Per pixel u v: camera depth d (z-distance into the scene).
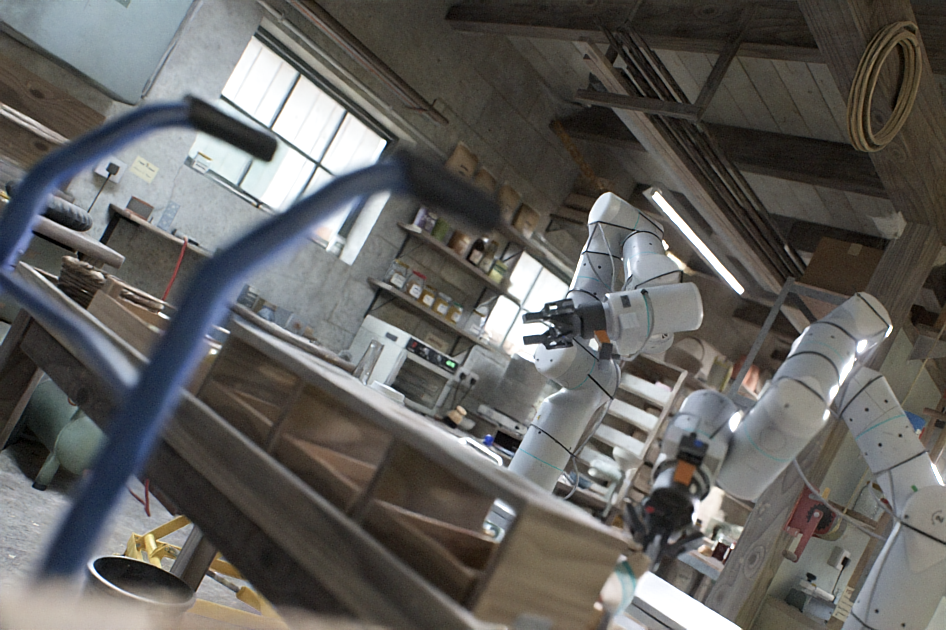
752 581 2.948
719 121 3.993
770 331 6.573
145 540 2.514
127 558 1.820
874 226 4.243
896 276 3.017
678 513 1.206
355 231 4.172
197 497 1.101
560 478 5.164
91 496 0.465
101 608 0.215
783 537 2.982
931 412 2.935
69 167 0.696
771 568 3.002
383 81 3.839
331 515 0.883
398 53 3.889
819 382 1.329
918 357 3.327
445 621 0.753
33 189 0.684
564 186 4.937
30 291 0.650
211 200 3.514
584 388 2.012
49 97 2.968
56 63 2.933
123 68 2.920
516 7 3.707
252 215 3.661
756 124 3.833
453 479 1.008
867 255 3.329
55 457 2.914
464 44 4.123
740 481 1.342
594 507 5.260
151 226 3.160
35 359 1.526
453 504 1.023
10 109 2.823
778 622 3.107
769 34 2.857
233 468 1.014
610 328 1.671
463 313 4.719
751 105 3.688
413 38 3.917
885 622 1.391
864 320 1.502
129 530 2.980
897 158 2.684
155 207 3.367
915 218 3.017
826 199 4.224
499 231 4.650
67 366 1.443
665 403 5.599
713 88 2.887
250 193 3.773
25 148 2.969
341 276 4.081
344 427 1.130
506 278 4.698
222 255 0.474
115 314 1.386
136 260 3.385
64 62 2.806
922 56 2.461
